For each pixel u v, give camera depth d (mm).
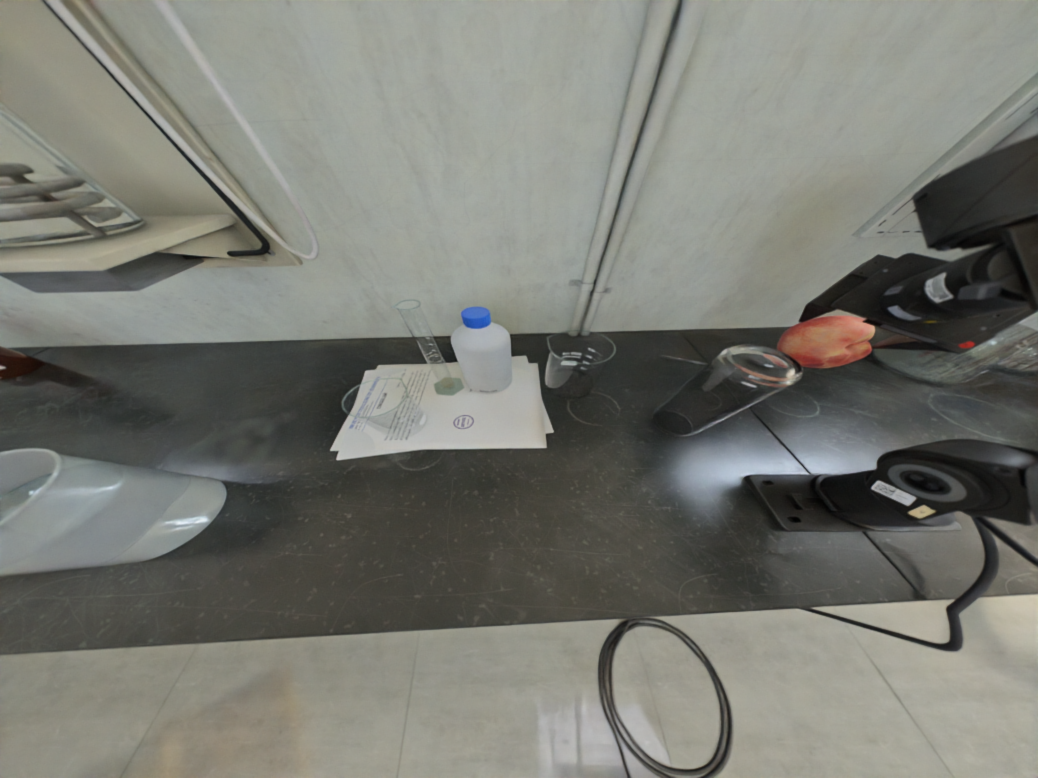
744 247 392
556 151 282
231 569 251
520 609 230
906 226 362
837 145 287
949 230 178
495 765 560
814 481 299
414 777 550
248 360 483
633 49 223
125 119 238
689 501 296
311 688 638
